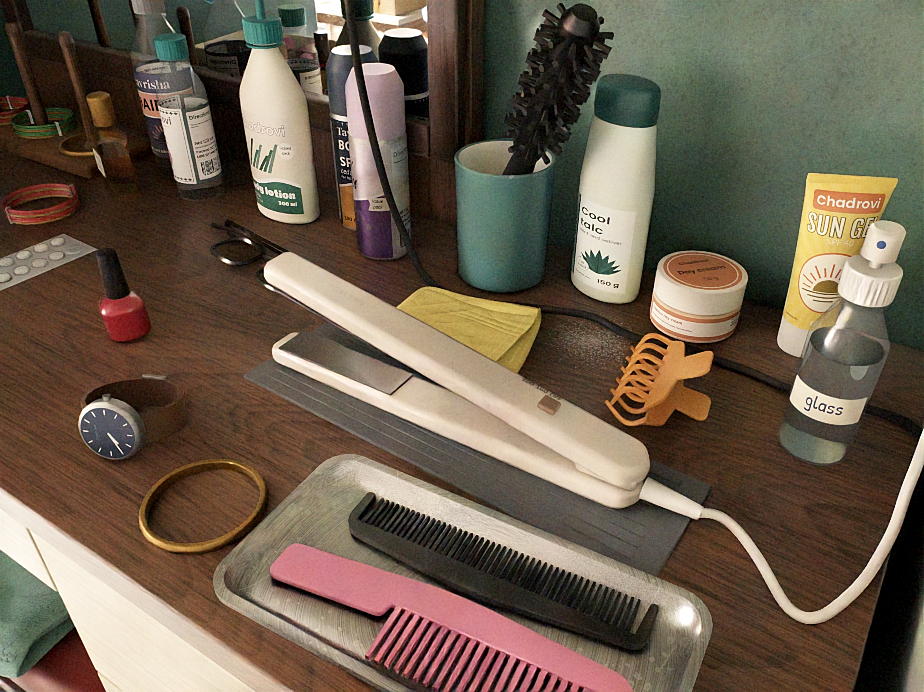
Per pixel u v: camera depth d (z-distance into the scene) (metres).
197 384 0.523
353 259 0.667
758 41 0.533
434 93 0.645
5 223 0.723
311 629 0.365
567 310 0.588
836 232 0.495
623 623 0.362
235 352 0.554
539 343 0.564
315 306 0.477
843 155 0.538
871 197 0.487
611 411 0.501
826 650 0.360
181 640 0.442
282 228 0.716
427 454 0.461
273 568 0.387
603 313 0.597
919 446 0.372
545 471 0.436
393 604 0.371
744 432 0.484
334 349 0.522
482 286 0.620
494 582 0.380
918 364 0.543
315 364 0.510
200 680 0.459
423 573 0.392
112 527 0.420
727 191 0.596
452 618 0.363
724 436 0.481
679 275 0.556
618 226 0.567
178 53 0.689
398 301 0.611
